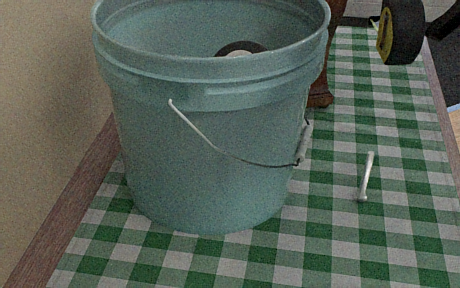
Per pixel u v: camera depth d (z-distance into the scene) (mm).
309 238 776
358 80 1138
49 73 777
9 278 730
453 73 2738
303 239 775
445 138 967
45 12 742
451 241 766
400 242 766
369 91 1101
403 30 704
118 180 890
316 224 798
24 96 714
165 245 771
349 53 1238
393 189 858
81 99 904
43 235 794
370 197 844
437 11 3195
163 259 750
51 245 777
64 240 785
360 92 1099
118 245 773
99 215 824
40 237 791
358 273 723
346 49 1255
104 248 769
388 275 719
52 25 767
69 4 814
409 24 702
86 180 894
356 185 867
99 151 958
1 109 662
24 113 719
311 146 954
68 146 875
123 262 747
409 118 1019
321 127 1001
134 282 719
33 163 762
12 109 688
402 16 702
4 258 715
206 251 760
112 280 722
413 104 1058
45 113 780
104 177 899
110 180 890
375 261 739
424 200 835
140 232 793
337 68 1182
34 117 748
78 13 849
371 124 1005
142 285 714
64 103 840
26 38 700
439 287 701
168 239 780
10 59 668
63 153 859
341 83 1129
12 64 674
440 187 859
